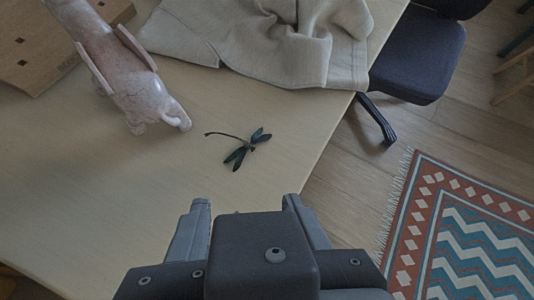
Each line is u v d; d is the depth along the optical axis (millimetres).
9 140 382
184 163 388
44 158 376
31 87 396
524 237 1297
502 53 1721
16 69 401
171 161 387
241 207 369
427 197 1328
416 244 1235
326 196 1292
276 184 387
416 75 1013
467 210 1320
